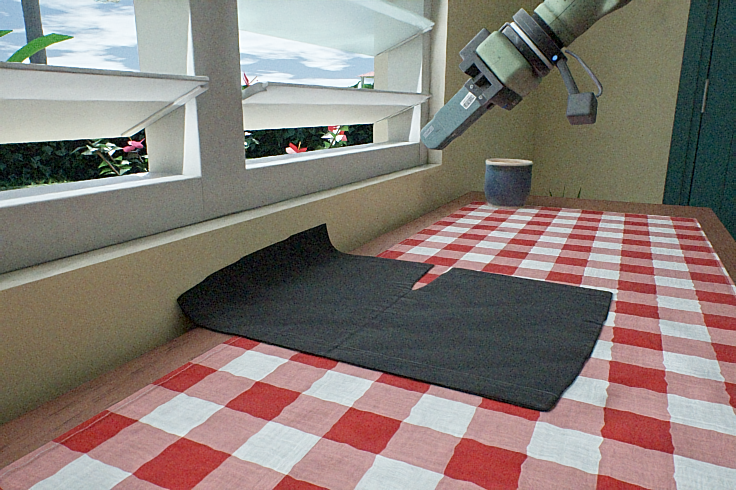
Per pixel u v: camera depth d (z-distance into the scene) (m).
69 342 0.369
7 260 0.355
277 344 0.407
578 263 0.629
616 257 0.655
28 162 8.130
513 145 1.676
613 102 1.870
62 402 0.331
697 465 0.273
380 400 0.333
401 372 0.364
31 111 0.390
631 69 1.824
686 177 1.821
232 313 0.469
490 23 1.267
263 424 0.308
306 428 0.304
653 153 1.850
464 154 1.193
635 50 1.807
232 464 0.273
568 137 1.959
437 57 1.014
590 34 1.856
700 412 0.321
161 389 0.345
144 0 0.492
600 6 0.497
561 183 2.005
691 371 0.371
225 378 0.360
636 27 1.792
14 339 0.334
